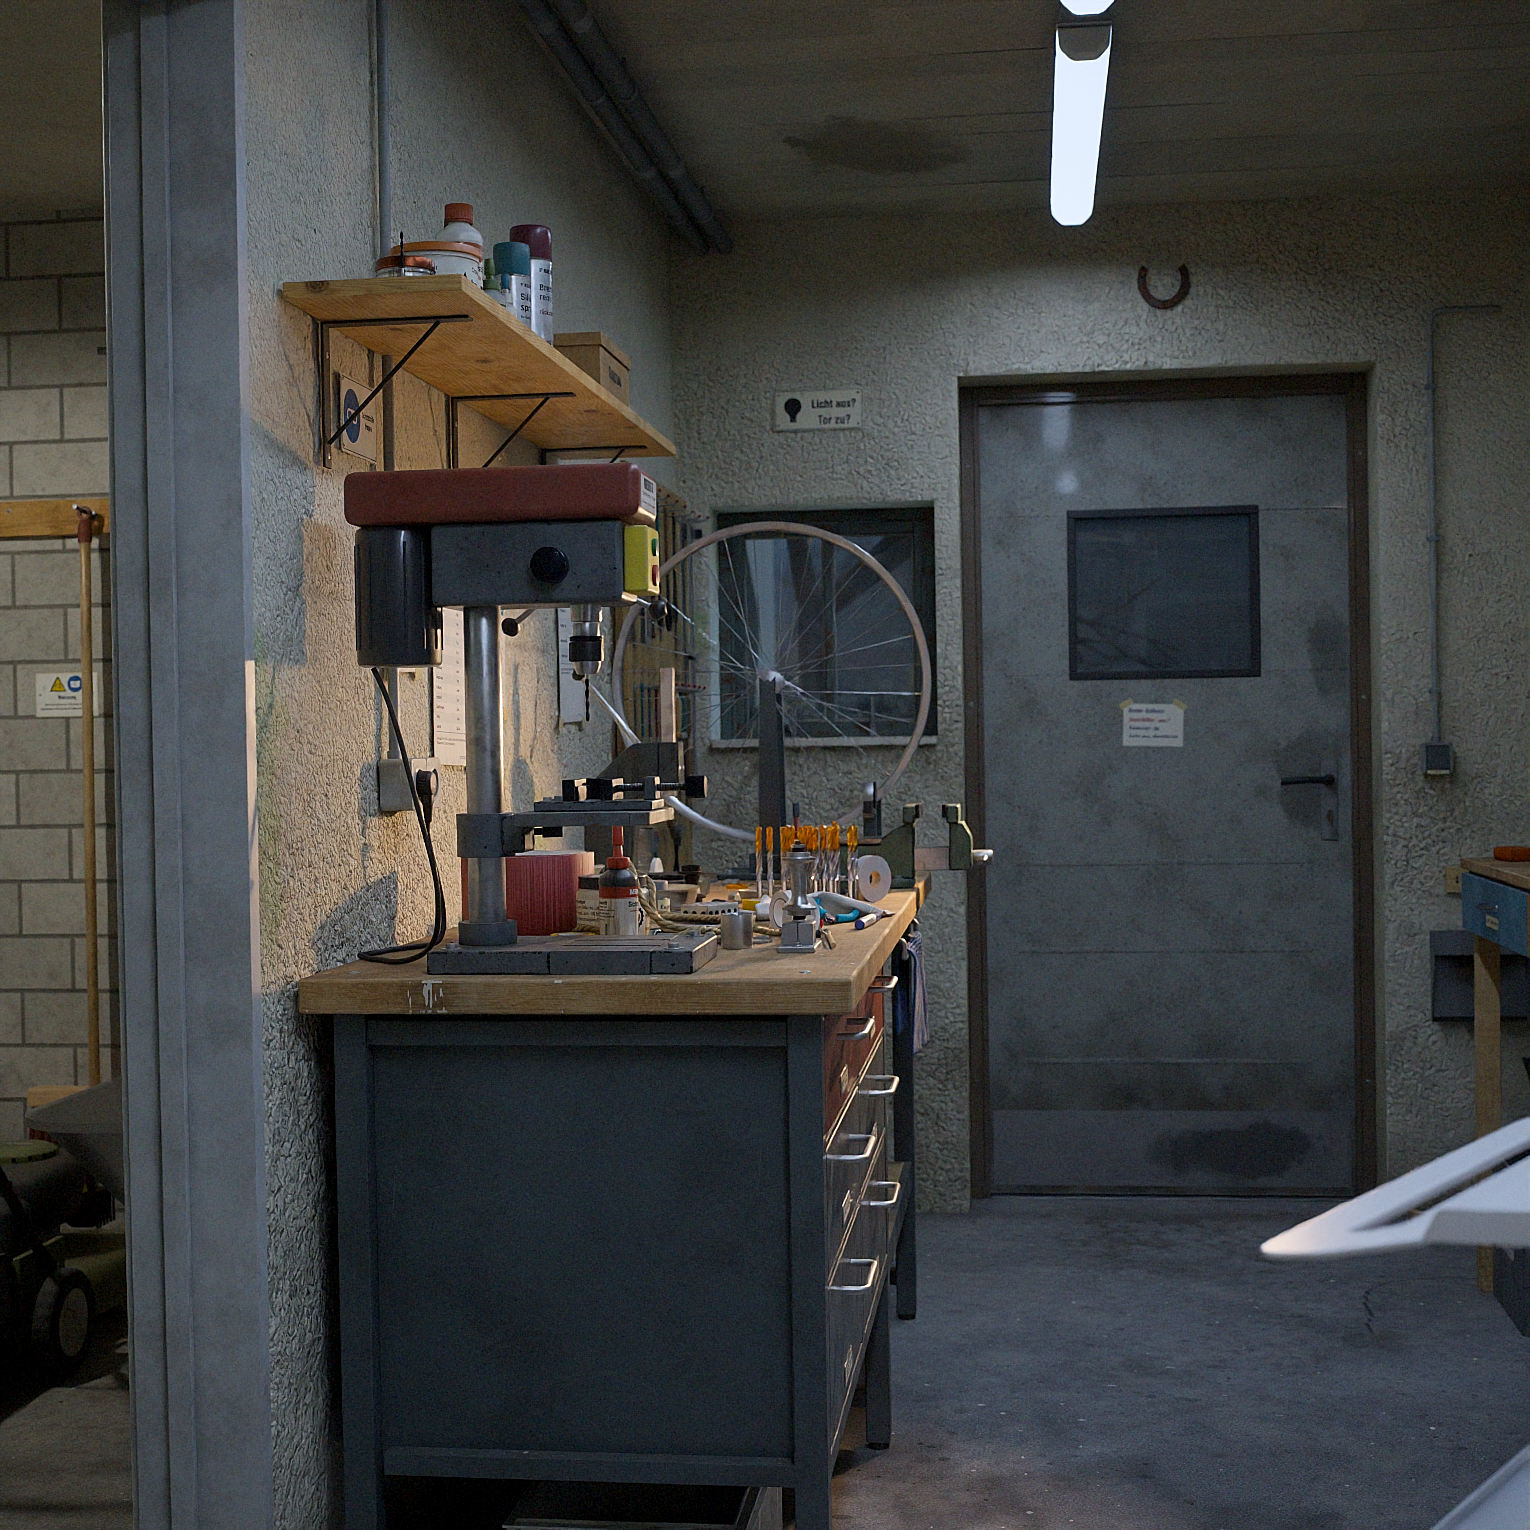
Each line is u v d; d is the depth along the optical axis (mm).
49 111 4065
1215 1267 4649
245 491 2385
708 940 2619
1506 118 4448
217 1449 2396
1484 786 5054
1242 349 5109
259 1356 2388
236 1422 2393
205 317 2377
